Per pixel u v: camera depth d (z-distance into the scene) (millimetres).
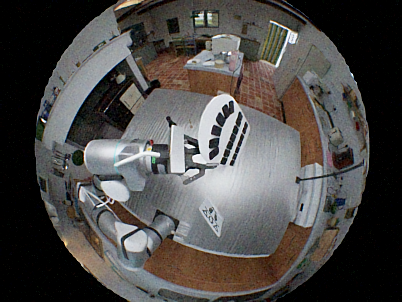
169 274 330
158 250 610
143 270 252
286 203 520
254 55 2256
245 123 351
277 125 745
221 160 299
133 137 775
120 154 134
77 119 642
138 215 556
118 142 171
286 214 487
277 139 700
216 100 203
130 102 1419
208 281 320
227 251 443
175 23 1781
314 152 639
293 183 570
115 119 1235
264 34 1413
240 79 1046
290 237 470
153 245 258
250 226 502
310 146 722
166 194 614
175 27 1997
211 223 400
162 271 340
